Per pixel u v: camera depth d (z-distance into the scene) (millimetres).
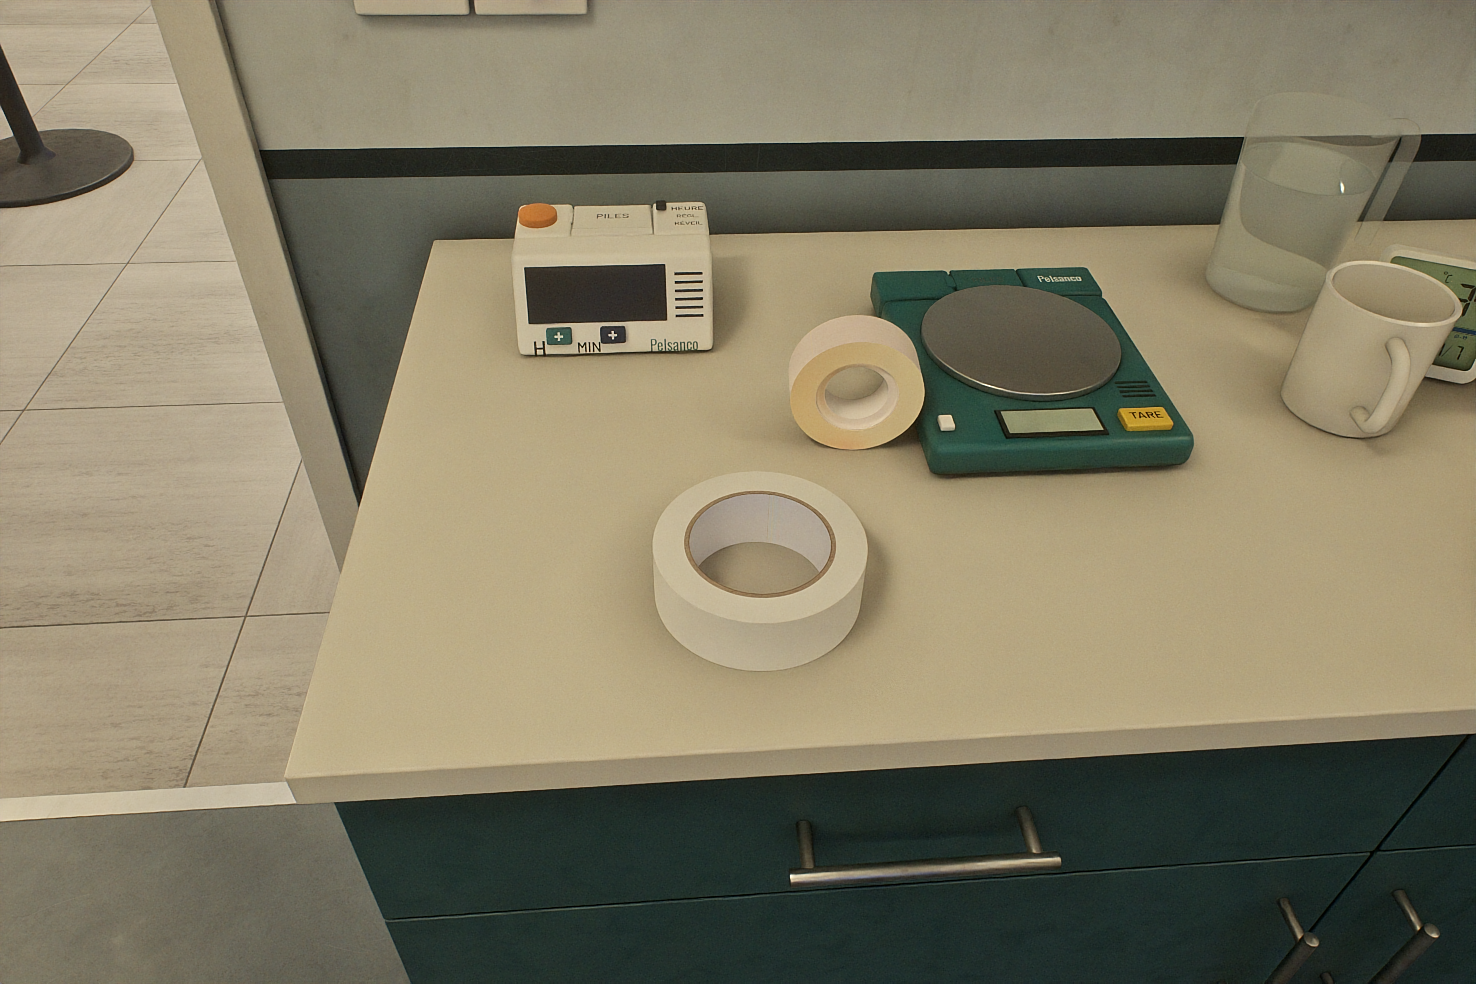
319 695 529
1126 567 609
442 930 644
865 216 915
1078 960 750
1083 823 623
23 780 1499
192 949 1324
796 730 519
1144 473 673
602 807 569
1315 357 692
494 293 820
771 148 867
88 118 3226
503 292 821
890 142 872
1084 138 884
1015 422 659
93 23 3863
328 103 813
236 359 2287
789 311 810
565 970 693
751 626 523
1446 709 539
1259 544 626
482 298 814
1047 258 881
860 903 666
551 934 659
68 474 1993
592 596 583
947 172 894
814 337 651
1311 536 633
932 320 738
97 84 3429
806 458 677
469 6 771
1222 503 653
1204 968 778
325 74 798
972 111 860
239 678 1643
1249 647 566
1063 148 888
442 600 578
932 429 656
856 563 554
